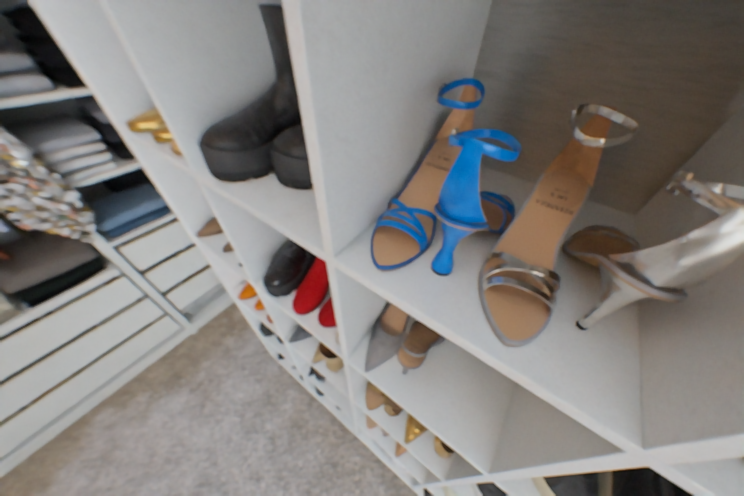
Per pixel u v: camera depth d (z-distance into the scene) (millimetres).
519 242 321
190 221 833
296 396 1482
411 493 1211
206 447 1304
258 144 433
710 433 161
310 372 1193
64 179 914
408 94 305
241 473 1239
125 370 1470
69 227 982
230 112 471
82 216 980
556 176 326
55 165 929
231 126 411
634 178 418
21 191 849
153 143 546
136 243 1229
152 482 1206
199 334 1724
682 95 342
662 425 194
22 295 1028
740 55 300
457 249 350
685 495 368
